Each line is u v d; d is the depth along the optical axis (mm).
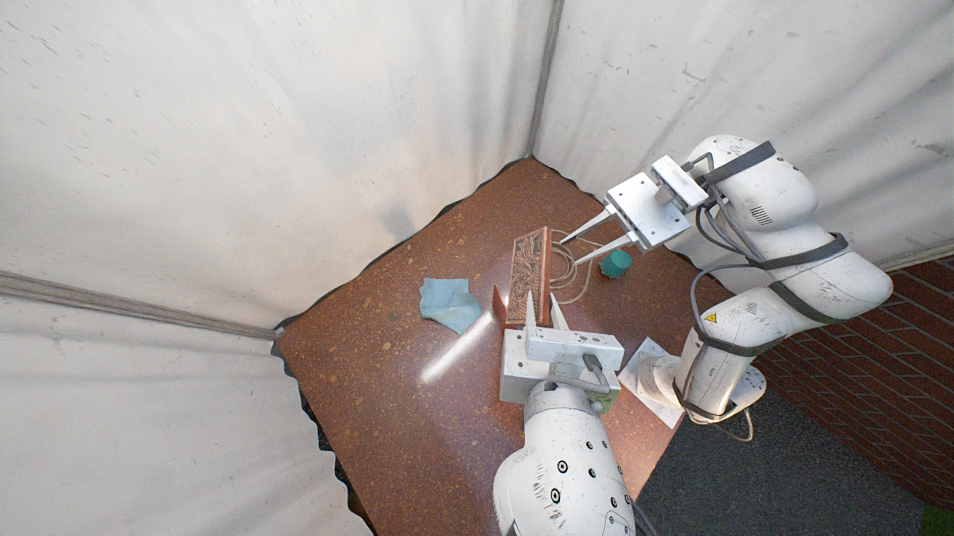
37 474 272
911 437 1113
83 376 355
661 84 649
